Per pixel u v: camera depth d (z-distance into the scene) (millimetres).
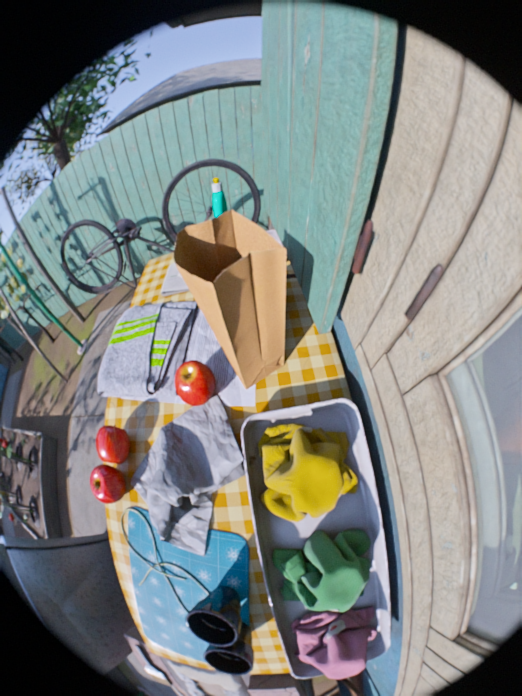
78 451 890
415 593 119
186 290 497
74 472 808
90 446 928
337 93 72
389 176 133
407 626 91
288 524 274
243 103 600
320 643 125
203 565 229
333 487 211
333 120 102
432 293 139
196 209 1283
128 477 289
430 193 99
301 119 149
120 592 330
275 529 270
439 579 92
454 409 137
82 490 765
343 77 50
